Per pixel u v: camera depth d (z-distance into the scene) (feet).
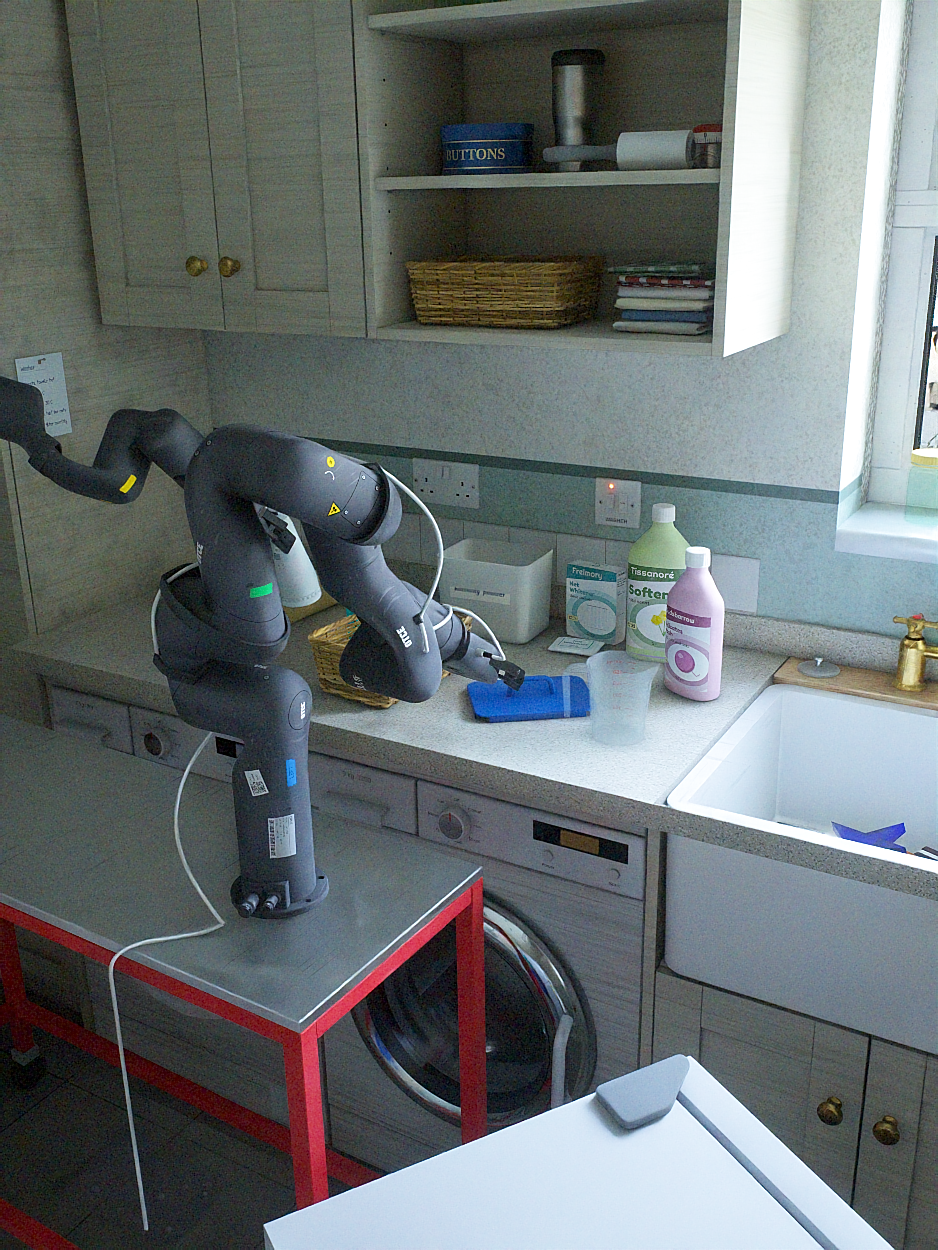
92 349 7.623
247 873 5.074
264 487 4.338
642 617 6.809
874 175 6.131
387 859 5.468
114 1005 4.880
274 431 4.482
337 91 6.203
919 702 6.296
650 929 5.701
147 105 6.875
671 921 5.567
